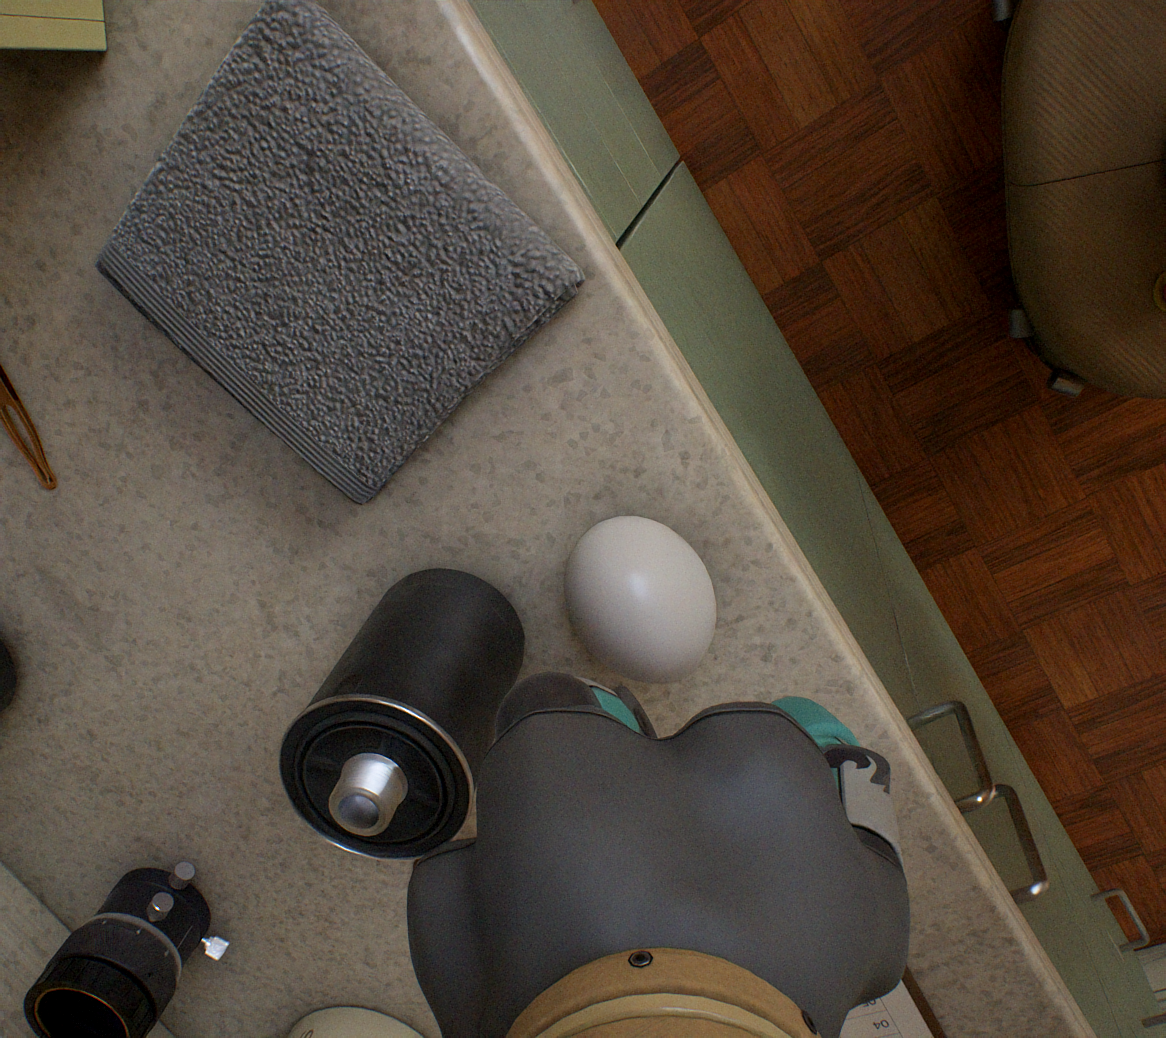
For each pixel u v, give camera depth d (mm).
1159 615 1383
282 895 595
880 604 843
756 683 482
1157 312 977
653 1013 152
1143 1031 1084
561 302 405
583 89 740
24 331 464
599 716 208
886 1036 558
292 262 406
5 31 346
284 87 378
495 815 195
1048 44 900
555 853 181
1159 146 918
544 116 569
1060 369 1138
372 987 616
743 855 186
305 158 388
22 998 592
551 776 192
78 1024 562
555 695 215
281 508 482
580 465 448
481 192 387
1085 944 997
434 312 407
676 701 493
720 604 467
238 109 384
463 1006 197
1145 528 1335
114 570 513
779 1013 158
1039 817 1185
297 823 568
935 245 1228
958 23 1126
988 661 1453
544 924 178
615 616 407
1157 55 888
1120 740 1474
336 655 514
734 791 193
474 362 414
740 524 448
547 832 184
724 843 188
